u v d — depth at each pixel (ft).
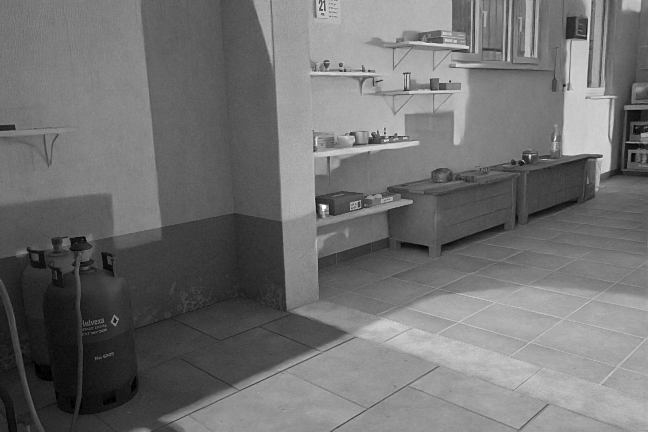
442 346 8.142
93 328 6.492
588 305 9.512
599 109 22.297
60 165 8.097
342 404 6.674
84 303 6.429
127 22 8.546
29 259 7.947
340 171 12.225
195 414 6.573
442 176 13.558
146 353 8.271
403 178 13.836
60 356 6.542
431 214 12.566
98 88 8.353
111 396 6.791
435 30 14.064
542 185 16.156
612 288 10.297
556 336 8.338
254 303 10.191
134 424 6.414
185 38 9.258
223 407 6.704
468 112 15.571
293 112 9.350
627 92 24.329
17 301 7.899
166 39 9.024
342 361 7.789
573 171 17.615
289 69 9.184
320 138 10.724
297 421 6.351
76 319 6.418
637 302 9.570
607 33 22.521
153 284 9.361
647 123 23.399
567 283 10.657
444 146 14.934
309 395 6.908
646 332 8.364
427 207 12.612
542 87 18.573
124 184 8.807
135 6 8.605
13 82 7.548
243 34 9.344
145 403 6.863
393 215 13.337
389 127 13.230
